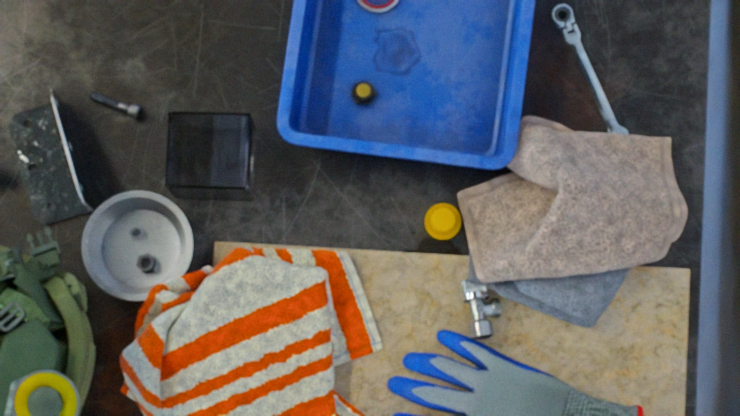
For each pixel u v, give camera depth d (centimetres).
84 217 188.2
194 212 188.0
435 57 189.3
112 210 185.2
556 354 184.6
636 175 184.0
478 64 189.0
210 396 178.5
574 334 184.8
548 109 188.5
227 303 181.2
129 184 188.6
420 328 185.4
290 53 184.5
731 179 208.5
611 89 188.7
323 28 190.1
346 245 187.0
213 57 190.4
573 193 177.4
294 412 181.0
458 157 182.5
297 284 182.7
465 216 186.3
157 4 191.4
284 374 180.9
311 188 188.0
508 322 185.2
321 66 189.5
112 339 186.3
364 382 184.7
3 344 165.6
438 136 188.0
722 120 217.8
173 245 186.2
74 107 190.0
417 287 186.0
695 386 183.9
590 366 184.3
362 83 187.2
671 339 184.5
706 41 189.1
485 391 182.0
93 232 184.6
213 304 180.6
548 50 189.5
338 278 185.5
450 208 185.6
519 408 181.1
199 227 187.7
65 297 167.9
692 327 184.8
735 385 197.5
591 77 188.3
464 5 190.0
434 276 186.1
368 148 182.9
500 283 183.9
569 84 188.9
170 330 180.5
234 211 187.9
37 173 188.6
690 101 188.2
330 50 189.7
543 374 182.4
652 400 183.6
